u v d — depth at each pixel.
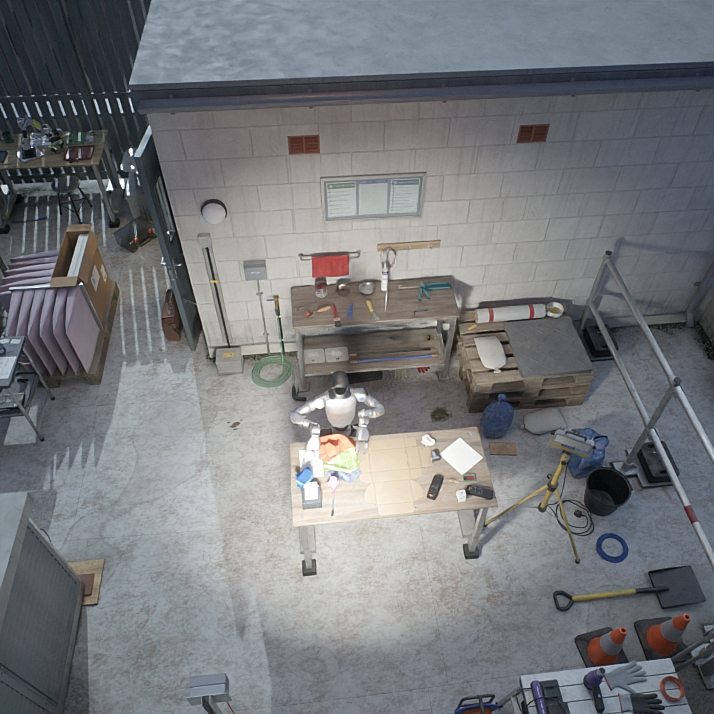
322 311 5.132
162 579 4.533
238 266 5.111
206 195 4.588
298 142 4.370
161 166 4.377
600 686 3.659
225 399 5.568
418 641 4.284
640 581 4.569
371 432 5.365
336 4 4.714
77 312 5.381
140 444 5.259
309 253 5.092
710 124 4.611
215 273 5.121
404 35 4.386
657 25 4.548
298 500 4.065
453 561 4.647
